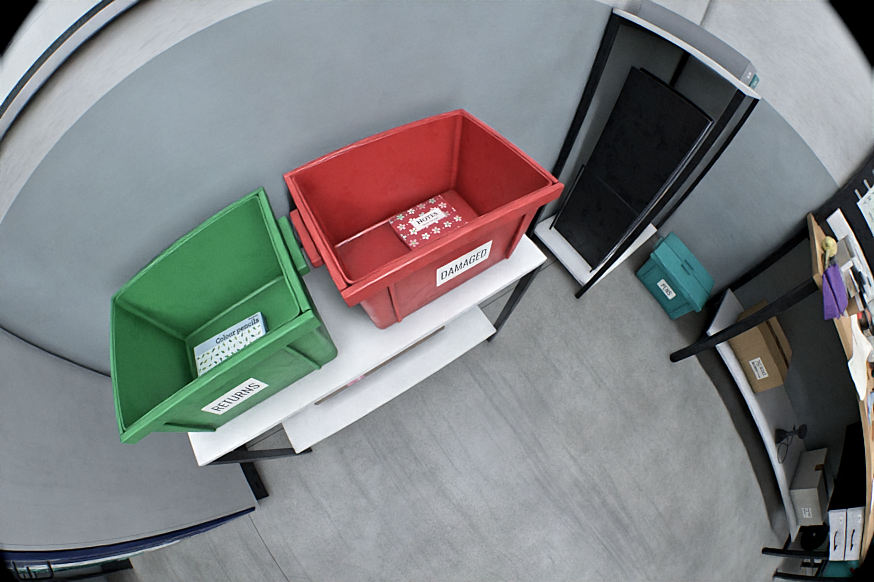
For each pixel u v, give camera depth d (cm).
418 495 92.5
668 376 110.7
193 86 22.7
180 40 16.2
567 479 94.1
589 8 39.0
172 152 27.7
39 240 15.2
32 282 16.4
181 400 26.5
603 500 89.1
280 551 78.5
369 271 59.0
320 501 89.6
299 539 81.9
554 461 97.4
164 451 52.2
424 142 52.6
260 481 89.7
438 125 50.7
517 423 104.2
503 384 110.7
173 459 53.9
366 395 92.8
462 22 35.7
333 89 37.0
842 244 30.5
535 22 40.2
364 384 94.4
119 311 32.5
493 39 41.4
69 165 14.7
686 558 69.4
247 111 31.4
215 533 77.3
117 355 28.6
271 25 22.5
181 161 29.9
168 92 20.6
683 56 66.2
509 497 92.0
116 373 26.9
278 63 28.1
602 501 89.0
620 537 80.9
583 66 57.4
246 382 35.2
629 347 117.2
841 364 42.4
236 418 45.7
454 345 100.8
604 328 121.1
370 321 54.9
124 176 23.9
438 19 33.6
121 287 32.9
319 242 35.9
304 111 37.4
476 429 103.3
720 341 82.8
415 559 81.3
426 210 64.4
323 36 28.2
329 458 97.1
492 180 54.7
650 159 71.3
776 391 80.9
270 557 76.6
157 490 41.3
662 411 103.7
